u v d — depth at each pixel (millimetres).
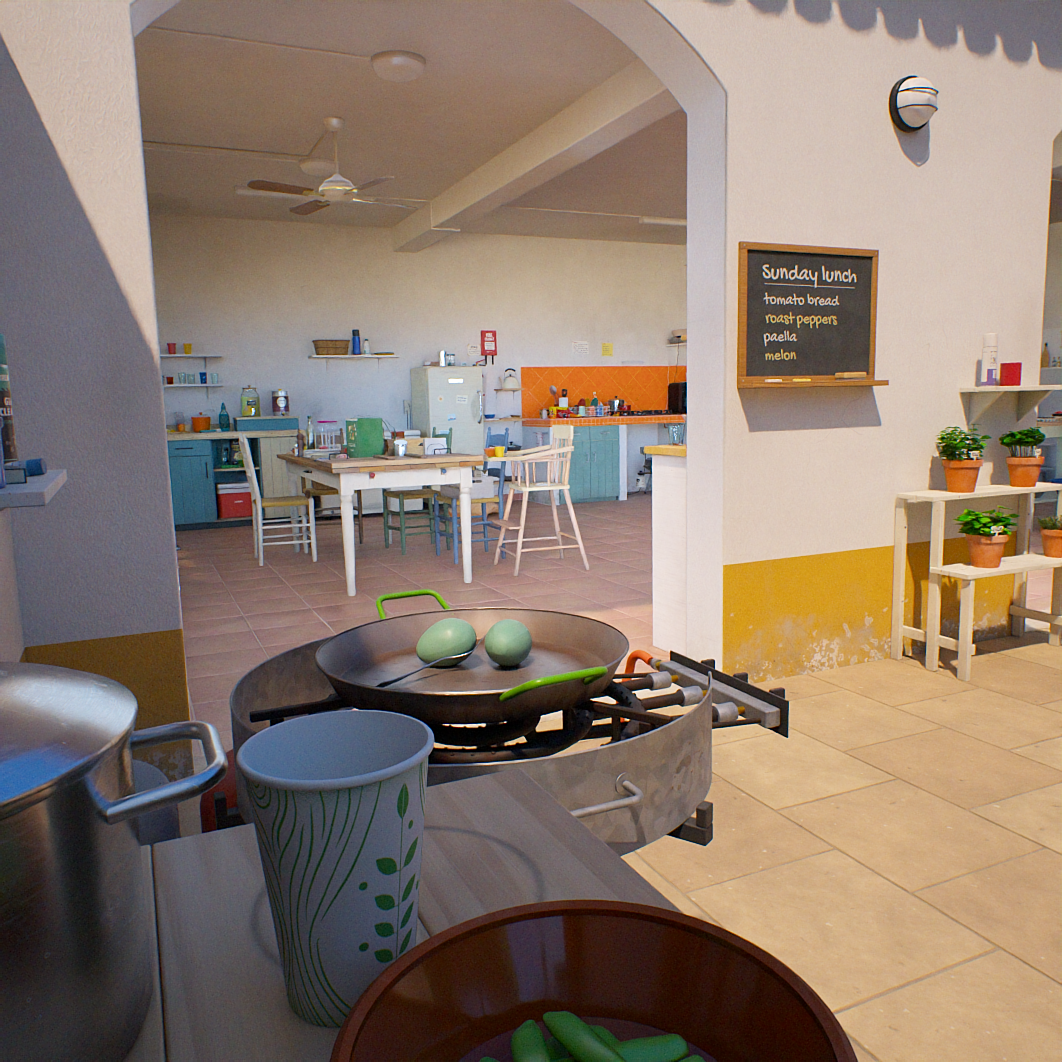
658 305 10694
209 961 402
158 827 1522
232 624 4609
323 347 8898
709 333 3290
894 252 3485
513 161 6414
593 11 3069
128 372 2417
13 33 2217
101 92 2311
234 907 445
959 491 3561
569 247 10121
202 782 346
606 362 10497
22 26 2223
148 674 2533
